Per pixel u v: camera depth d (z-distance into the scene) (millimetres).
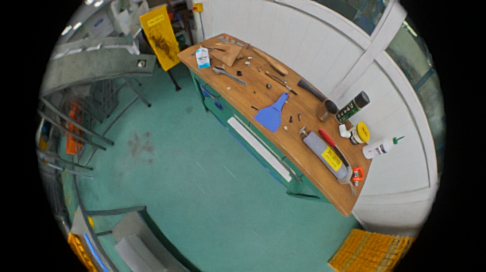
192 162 1196
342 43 333
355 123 533
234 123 1141
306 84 538
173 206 1012
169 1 608
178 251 808
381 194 494
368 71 310
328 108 502
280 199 1086
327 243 842
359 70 337
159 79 1627
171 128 1324
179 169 1161
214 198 1076
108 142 1102
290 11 391
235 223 989
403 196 256
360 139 406
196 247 856
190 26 1021
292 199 1084
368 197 632
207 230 945
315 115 517
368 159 439
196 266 748
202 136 1303
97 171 1008
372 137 460
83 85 837
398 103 234
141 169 1122
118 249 405
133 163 1137
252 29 648
